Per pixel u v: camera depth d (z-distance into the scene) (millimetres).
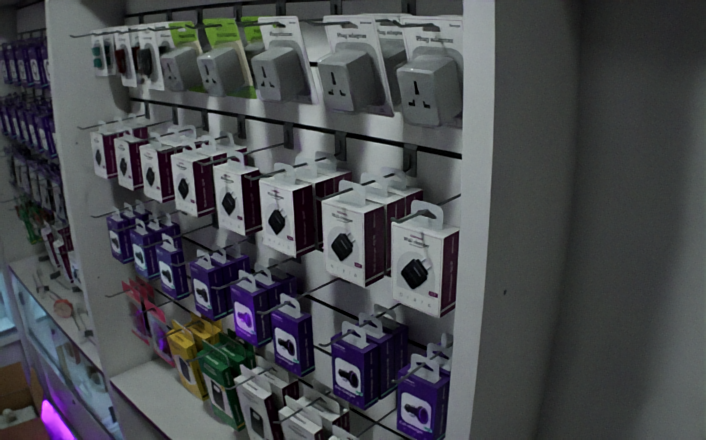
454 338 663
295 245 943
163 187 1215
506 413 756
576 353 803
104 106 1502
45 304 2103
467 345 652
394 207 860
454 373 676
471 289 629
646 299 708
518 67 575
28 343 2616
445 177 893
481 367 658
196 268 1206
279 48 889
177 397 1602
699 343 662
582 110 712
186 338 1368
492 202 588
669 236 667
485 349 653
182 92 1347
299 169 1021
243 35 1138
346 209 834
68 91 1412
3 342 2530
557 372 834
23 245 2516
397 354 966
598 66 680
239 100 1198
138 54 1270
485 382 677
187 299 1597
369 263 845
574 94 695
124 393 1604
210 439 1434
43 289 2144
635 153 675
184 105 1376
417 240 753
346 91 771
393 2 872
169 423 1488
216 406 1350
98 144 1397
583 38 683
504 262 638
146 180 1251
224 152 1149
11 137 2172
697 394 674
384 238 864
